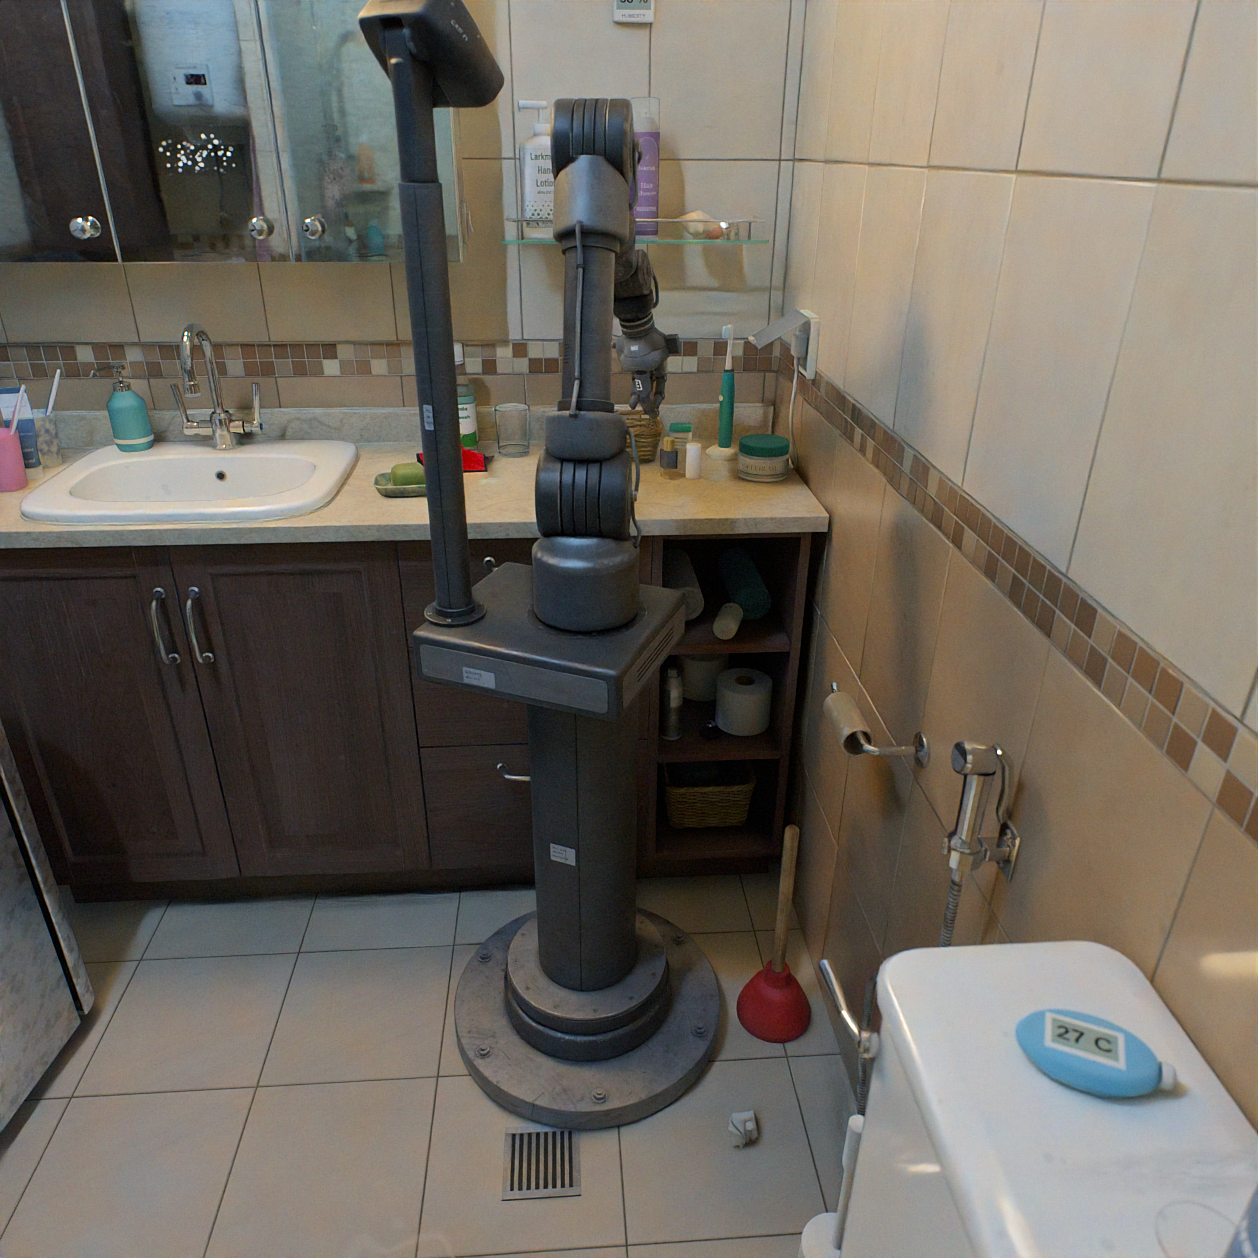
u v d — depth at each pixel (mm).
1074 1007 736
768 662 1977
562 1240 1394
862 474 1474
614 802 1461
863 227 1438
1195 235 695
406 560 1648
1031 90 926
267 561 1631
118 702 1733
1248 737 656
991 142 1013
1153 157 741
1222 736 681
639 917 1777
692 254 1904
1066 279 873
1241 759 662
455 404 1255
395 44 1066
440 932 1938
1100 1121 650
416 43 1058
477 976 1770
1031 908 970
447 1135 1540
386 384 1976
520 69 1740
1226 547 672
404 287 1894
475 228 1855
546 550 1325
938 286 1163
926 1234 702
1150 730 764
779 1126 1558
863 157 1429
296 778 1834
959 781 1141
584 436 1257
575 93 1764
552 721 1389
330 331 1921
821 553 1718
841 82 1527
